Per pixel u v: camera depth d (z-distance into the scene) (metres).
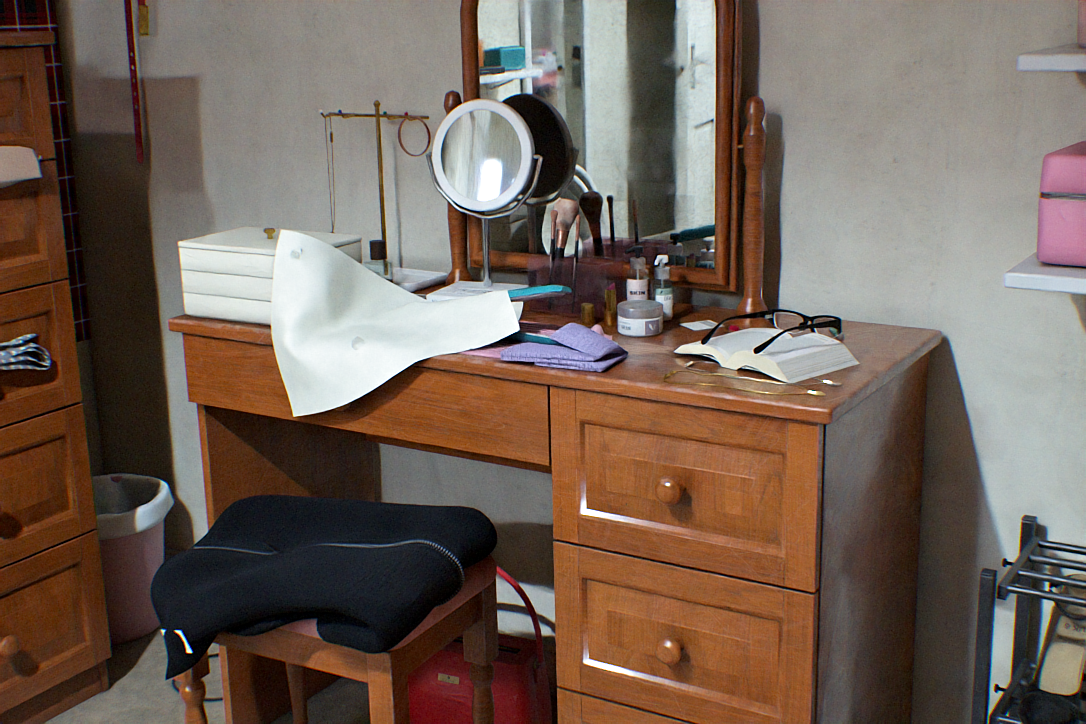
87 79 2.866
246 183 2.703
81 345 3.035
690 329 2.067
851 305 2.117
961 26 1.939
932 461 2.108
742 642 1.817
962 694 2.170
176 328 2.218
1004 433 2.040
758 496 1.757
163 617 2.031
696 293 2.250
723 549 1.799
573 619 1.952
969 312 2.026
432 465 2.623
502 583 2.601
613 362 1.875
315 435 2.515
